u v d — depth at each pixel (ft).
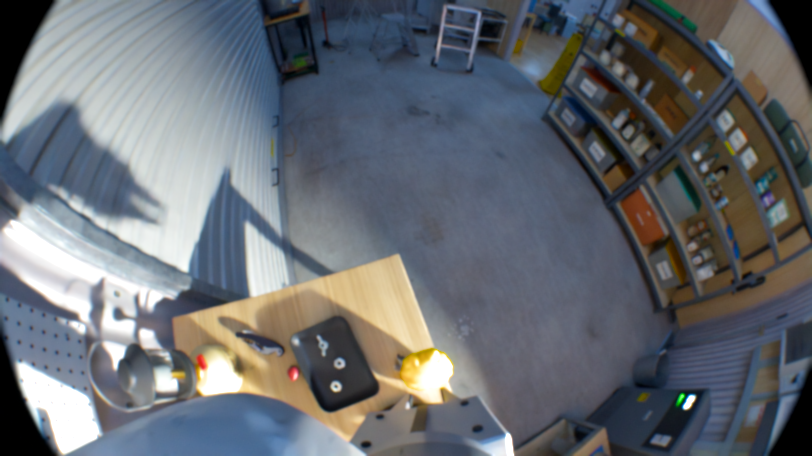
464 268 4.587
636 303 4.371
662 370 2.982
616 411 2.666
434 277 4.472
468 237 4.881
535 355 3.874
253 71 3.965
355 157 5.597
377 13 11.438
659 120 3.238
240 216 2.802
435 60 7.599
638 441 1.529
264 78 4.850
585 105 5.125
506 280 4.527
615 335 4.015
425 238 4.806
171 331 1.113
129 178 0.872
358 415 1.083
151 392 0.398
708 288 2.988
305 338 1.244
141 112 0.923
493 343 3.975
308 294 1.376
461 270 4.565
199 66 1.768
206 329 1.171
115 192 0.711
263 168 4.117
